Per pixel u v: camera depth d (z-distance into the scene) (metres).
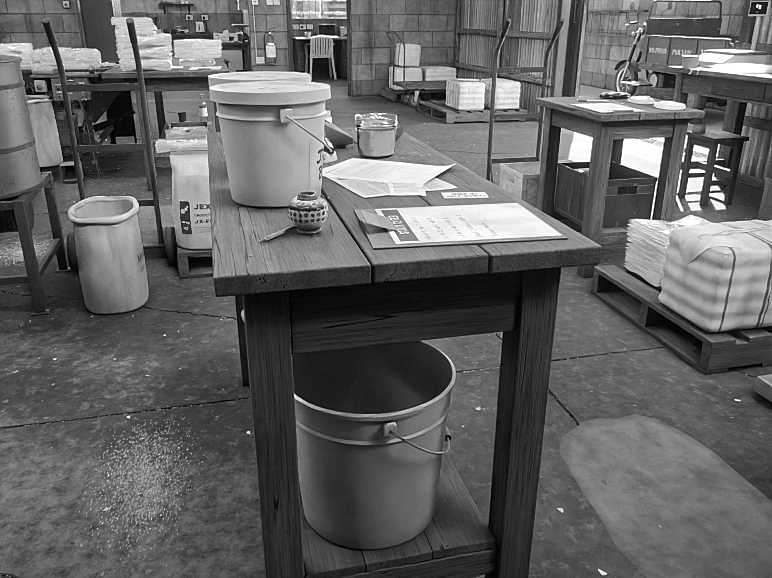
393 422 1.189
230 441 2.041
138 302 2.941
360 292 1.074
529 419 1.238
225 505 1.775
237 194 1.300
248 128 1.220
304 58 13.672
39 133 5.055
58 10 9.299
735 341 2.393
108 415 2.176
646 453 1.986
